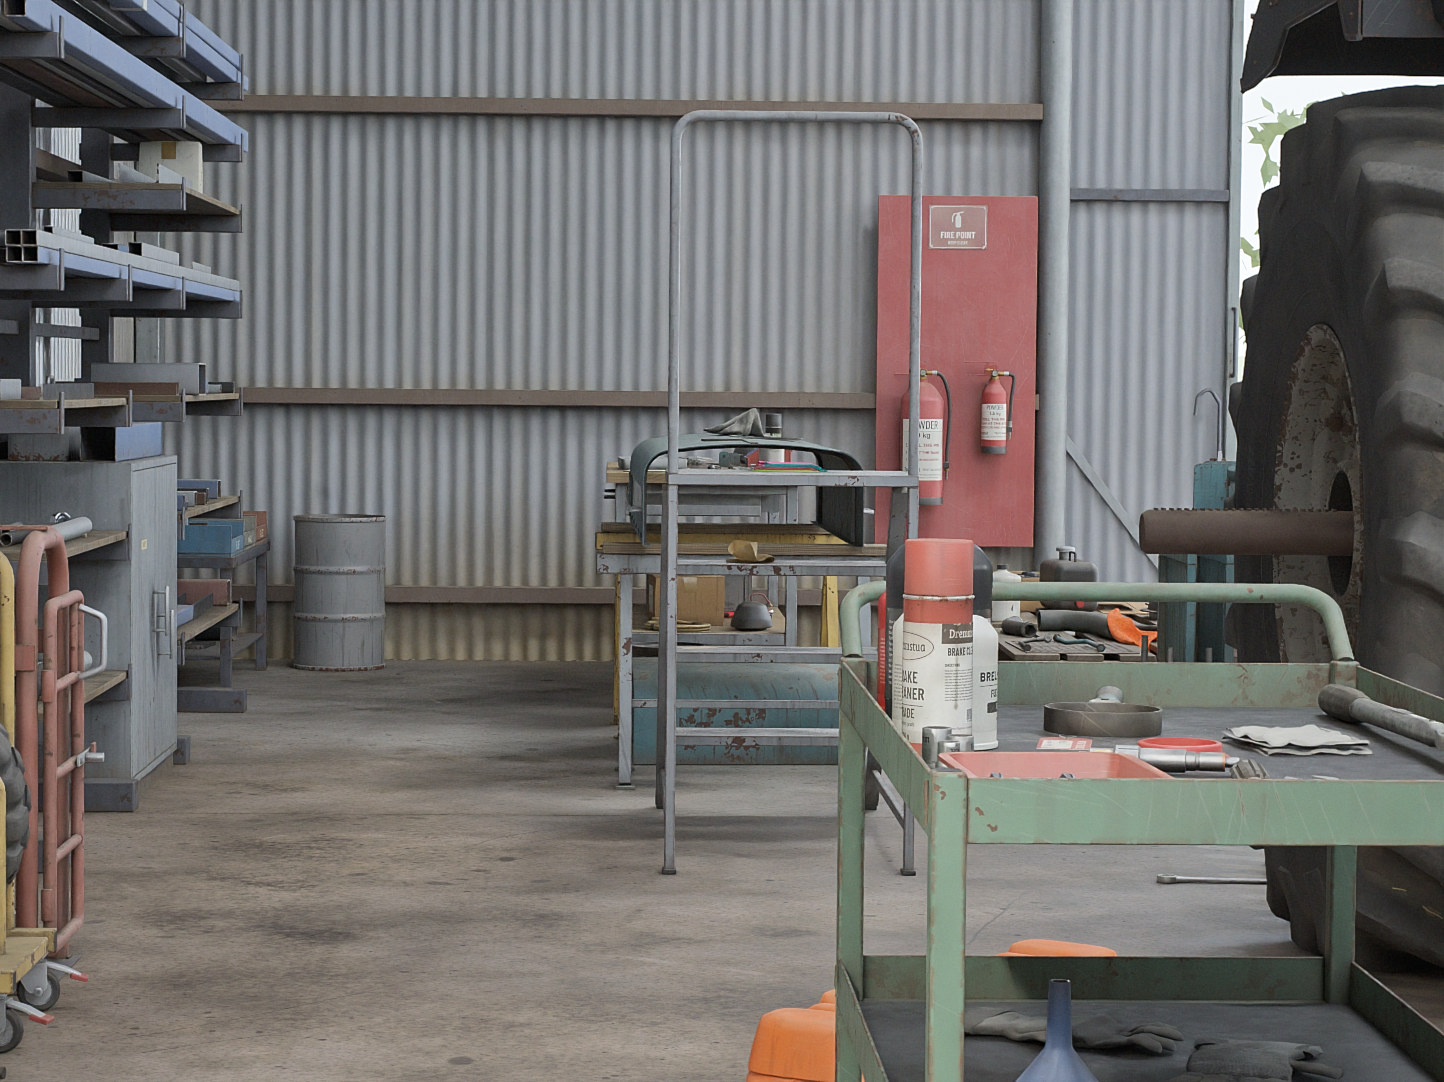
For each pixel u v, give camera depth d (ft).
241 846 27.238
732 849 27.336
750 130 45.014
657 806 29.861
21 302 32.626
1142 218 45.745
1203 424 45.870
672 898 24.732
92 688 27.726
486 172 44.984
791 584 38.618
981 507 44.941
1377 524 20.045
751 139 45.015
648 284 45.107
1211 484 37.619
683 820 29.098
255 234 44.887
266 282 44.972
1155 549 22.208
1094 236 45.700
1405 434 19.608
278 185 44.869
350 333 44.992
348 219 44.912
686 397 44.828
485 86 44.921
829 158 45.072
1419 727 10.081
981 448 44.594
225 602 37.631
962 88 45.105
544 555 45.242
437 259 44.987
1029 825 8.263
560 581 45.281
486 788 31.224
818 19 45.009
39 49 25.454
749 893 25.008
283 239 44.945
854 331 45.211
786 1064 13.711
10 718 20.081
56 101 32.015
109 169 37.633
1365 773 9.676
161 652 31.354
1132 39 45.585
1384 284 19.947
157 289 32.744
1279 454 23.593
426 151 44.912
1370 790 8.283
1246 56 24.556
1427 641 19.660
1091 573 40.654
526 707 38.902
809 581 45.379
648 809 29.817
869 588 11.914
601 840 27.793
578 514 45.238
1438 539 19.487
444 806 29.890
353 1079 18.272
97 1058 18.766
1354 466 22.124
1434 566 19.410
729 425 35.322
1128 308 45.763
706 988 21.098
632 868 26.225
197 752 33.962
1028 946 15.579
